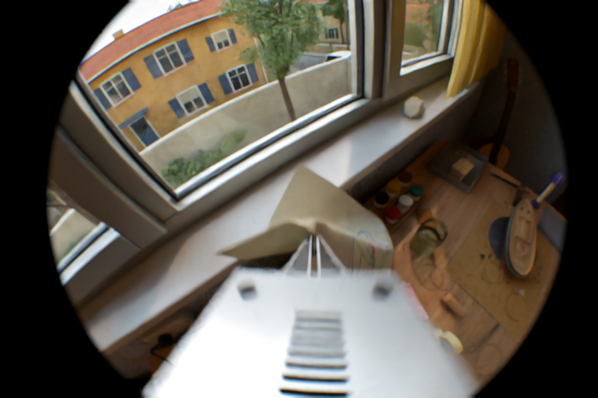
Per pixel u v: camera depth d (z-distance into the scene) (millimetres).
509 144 926
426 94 546
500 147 844
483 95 923
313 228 166
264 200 359
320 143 439
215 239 319
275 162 390
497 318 295
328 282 61
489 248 406
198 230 339
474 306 334
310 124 420
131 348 317
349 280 62
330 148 429
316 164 401
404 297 51
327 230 192
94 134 163
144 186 247
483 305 326
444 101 503
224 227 333
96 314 236
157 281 278
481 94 931
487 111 957
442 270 410
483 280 362
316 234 185
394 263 449
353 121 464
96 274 230
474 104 945
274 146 386
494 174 544
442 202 532
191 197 330
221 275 284
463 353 278
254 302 51
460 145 651
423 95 543
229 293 54
